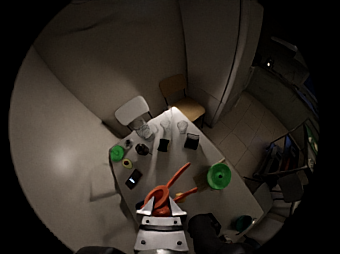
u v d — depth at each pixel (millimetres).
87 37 223
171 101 1278
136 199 390
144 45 522
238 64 365
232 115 1303
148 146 583
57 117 242
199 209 294
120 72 607
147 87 890
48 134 157
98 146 555
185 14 311
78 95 485
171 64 808
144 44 514
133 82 756
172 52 692
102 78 545
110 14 173
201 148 494
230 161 928
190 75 955
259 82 997
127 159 524
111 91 685
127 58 545
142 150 485
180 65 869
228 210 233
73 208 101
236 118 1248
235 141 1053
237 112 1305
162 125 653
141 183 448
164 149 520
